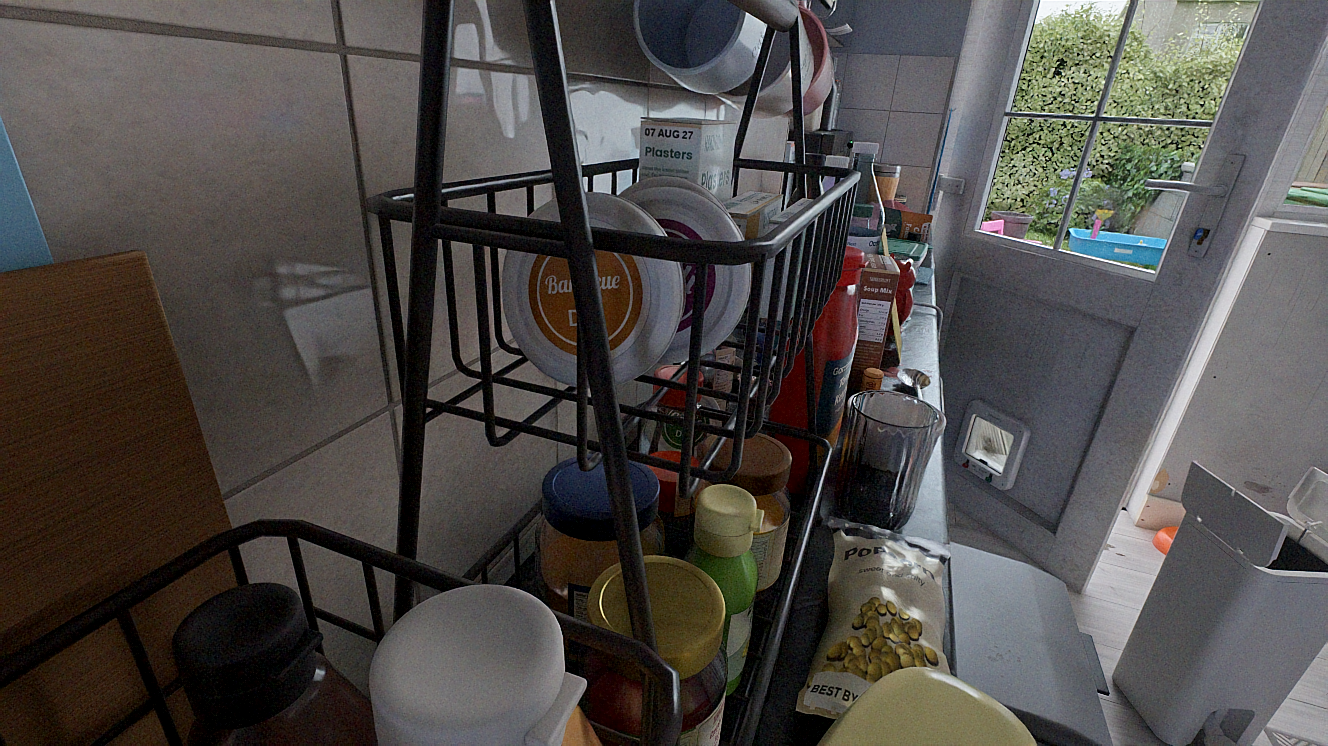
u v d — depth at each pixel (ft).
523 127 1.170
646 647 0.558
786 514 1.328
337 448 0.903
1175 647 4.337
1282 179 5.623
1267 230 5.556
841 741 0.458
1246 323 5.844
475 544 1.300
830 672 1.128
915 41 6.014
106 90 0.565
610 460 0.541
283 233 0.756
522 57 1.124
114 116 0.575
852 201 1.262
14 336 0.513
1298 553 4.175
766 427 1.583
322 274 0.820
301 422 0.836
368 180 0.859
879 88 6.248
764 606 1.380
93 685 0.611
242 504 0.777
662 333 0.722
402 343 0.654
